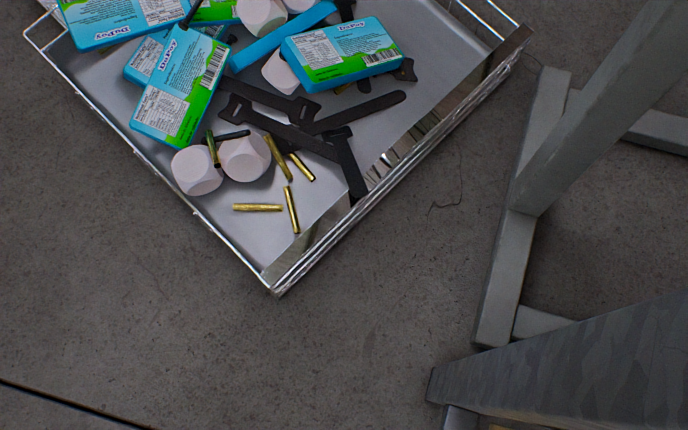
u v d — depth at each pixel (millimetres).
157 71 804
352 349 793
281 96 862
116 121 850
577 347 256
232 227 818
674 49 413
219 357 793
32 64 902
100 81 864
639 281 811
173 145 806
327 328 800
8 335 803
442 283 814
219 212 823
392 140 849
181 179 781
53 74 897
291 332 800
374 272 818
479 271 817
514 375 349
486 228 832
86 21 776
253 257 809
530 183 696
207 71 817
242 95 841
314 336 798
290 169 838
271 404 777
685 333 170
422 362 788
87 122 878
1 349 798
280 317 805
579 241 826
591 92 521
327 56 797
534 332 762
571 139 572
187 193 796
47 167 861
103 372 790
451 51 881
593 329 243
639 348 196
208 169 781
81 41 774
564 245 825
